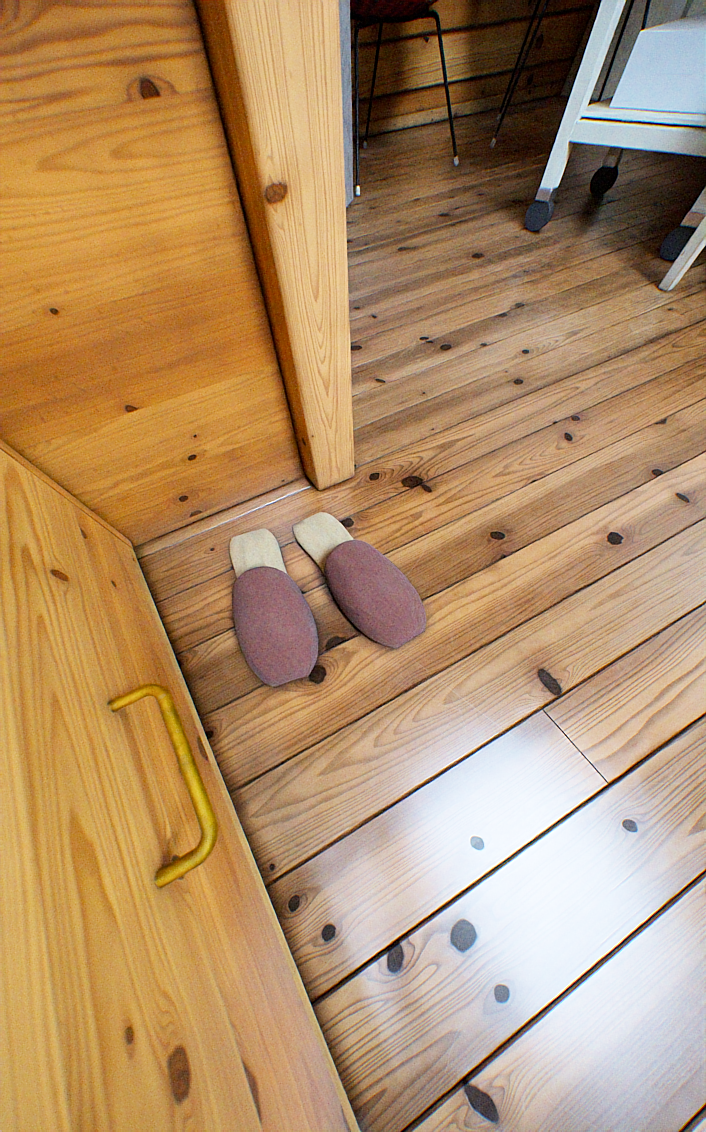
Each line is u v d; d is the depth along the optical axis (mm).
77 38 188
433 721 380
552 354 705
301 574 482
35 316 268
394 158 1453
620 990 276
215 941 190
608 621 425
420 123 1689
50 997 111
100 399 336
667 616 424
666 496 513
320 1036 231
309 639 398
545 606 439
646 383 644
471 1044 267
